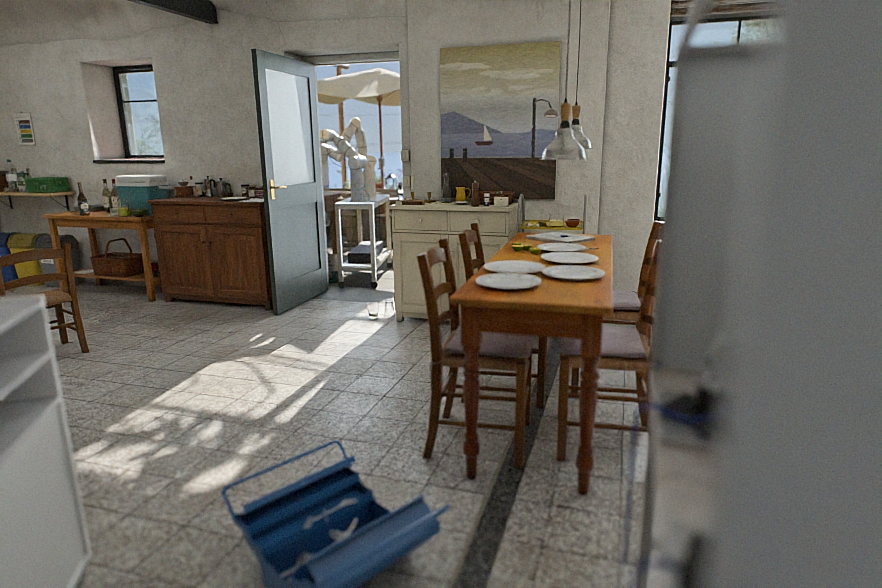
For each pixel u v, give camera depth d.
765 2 3.984
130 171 5.537
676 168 1.476
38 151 5.802
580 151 2.645
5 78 5.706
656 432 1.233
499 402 3.113
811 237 0.362
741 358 0.391
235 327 4.459
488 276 2.417
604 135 4.234
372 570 1.660
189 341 4.145
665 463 1.113
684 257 1.521
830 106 0.343
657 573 1.862
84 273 5.534
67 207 5.856
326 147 5.642
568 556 1.942
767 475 0.404
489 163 4.425
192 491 2.330
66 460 1.772
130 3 4.987
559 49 4.091
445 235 4.269
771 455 0.400
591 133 4.190
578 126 3.415
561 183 4.334
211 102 5.105
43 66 5.541
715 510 0.429
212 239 4.887
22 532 1.481
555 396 3.180
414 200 4.371
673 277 1.541
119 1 5.000
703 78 1.411
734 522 0.419
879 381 0.369
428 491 2.316
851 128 0.342
